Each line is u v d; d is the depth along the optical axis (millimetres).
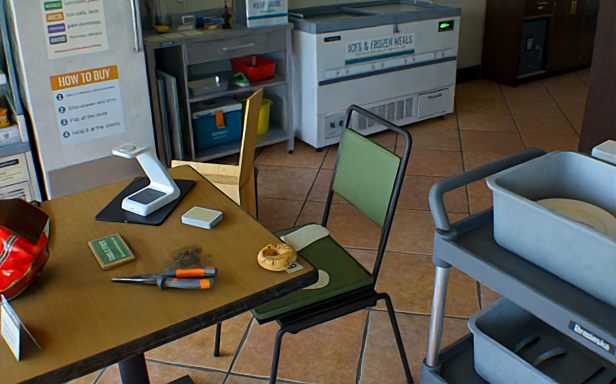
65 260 1289
